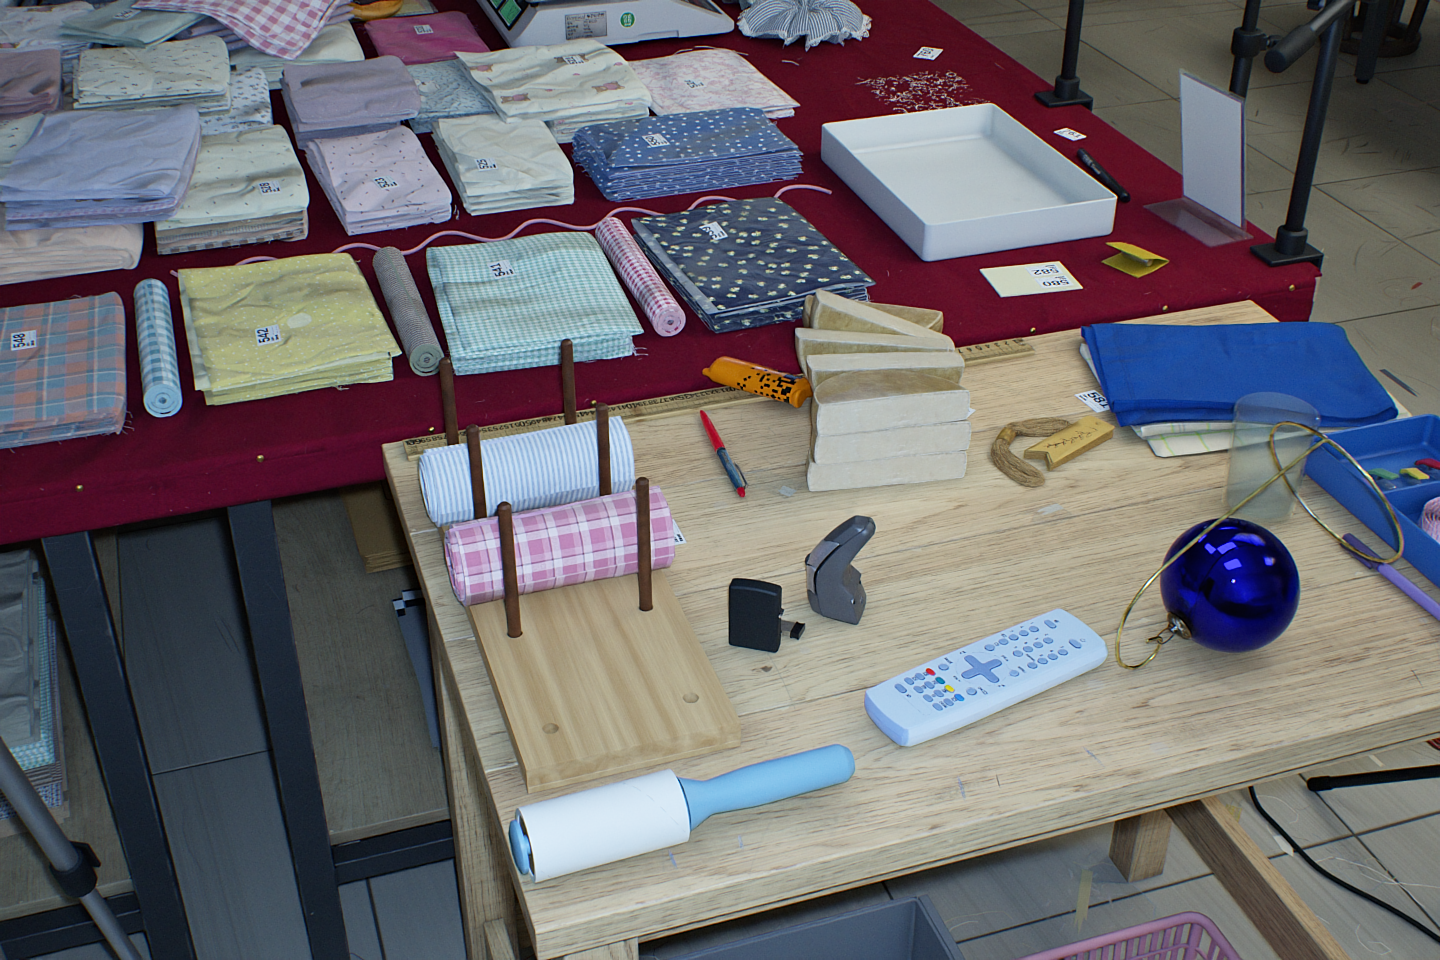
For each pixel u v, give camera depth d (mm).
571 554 1239
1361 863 2099
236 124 2039
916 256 1810
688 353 1626
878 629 1267
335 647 2110
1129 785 1129
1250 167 3997
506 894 1734
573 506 1257
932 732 1152
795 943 1798
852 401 1375
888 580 1320
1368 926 2015
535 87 2116
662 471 1453
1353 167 4000
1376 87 4462
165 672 2412
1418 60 4645
